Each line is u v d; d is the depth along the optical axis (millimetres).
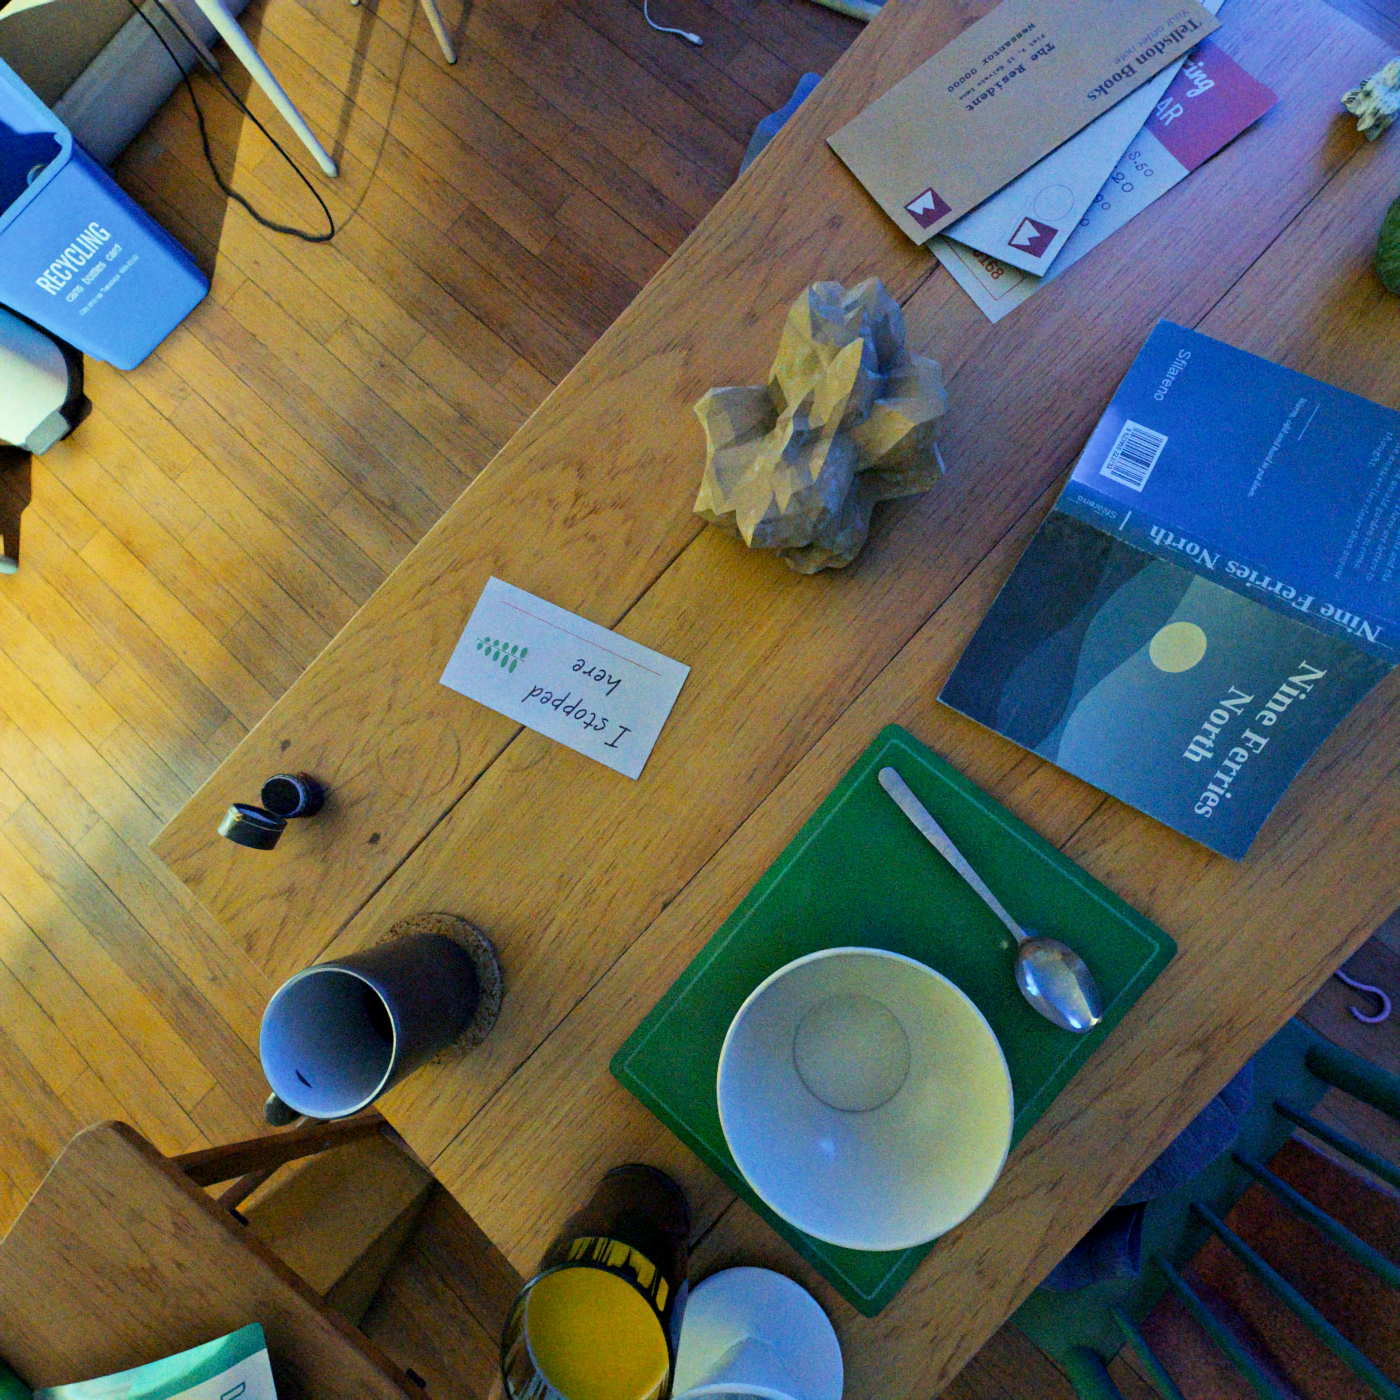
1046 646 401
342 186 1373
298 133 1292
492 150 1338
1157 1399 1017
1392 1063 1016
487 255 1321
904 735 415
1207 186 427
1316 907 384
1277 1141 627
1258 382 399
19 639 1376
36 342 1339
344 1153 1127
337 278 1358
